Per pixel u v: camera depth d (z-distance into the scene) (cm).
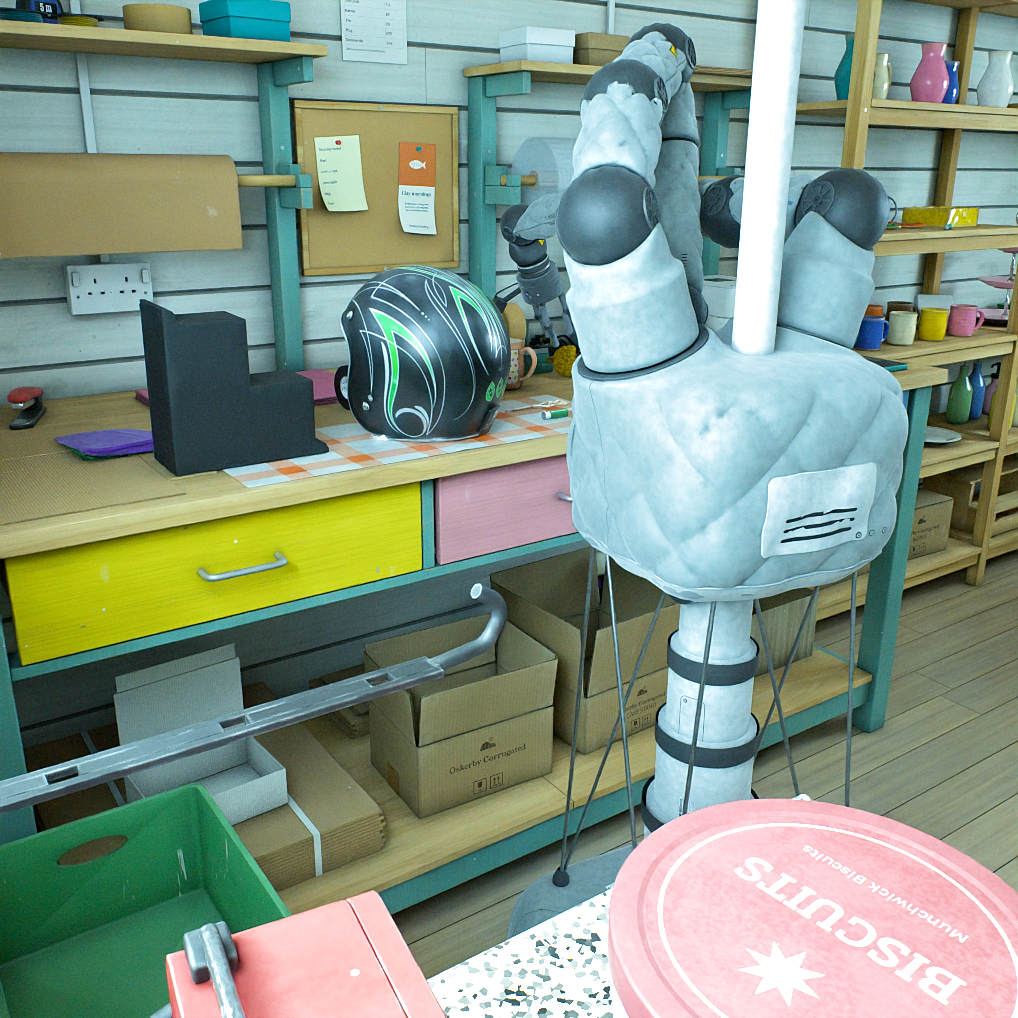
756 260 118.7
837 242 126.9
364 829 175.1
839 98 255.6
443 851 178.3
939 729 248.5
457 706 183.1
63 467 143.9
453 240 225.6
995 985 42.0
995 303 358.7
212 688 180.5
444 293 152.7
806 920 45.6
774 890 47.5
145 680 172.0
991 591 330.4
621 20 237.2
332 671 239.7
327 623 235.3
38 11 155.2
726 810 53.3
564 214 114.4
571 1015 51.5
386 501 150.2
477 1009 51.9
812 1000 41.2
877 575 236.1
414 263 221.7
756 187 116.5
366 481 144.3
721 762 137.9
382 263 217.5
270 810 175.7
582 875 169.3
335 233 209.6
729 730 138.2
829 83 282.0
